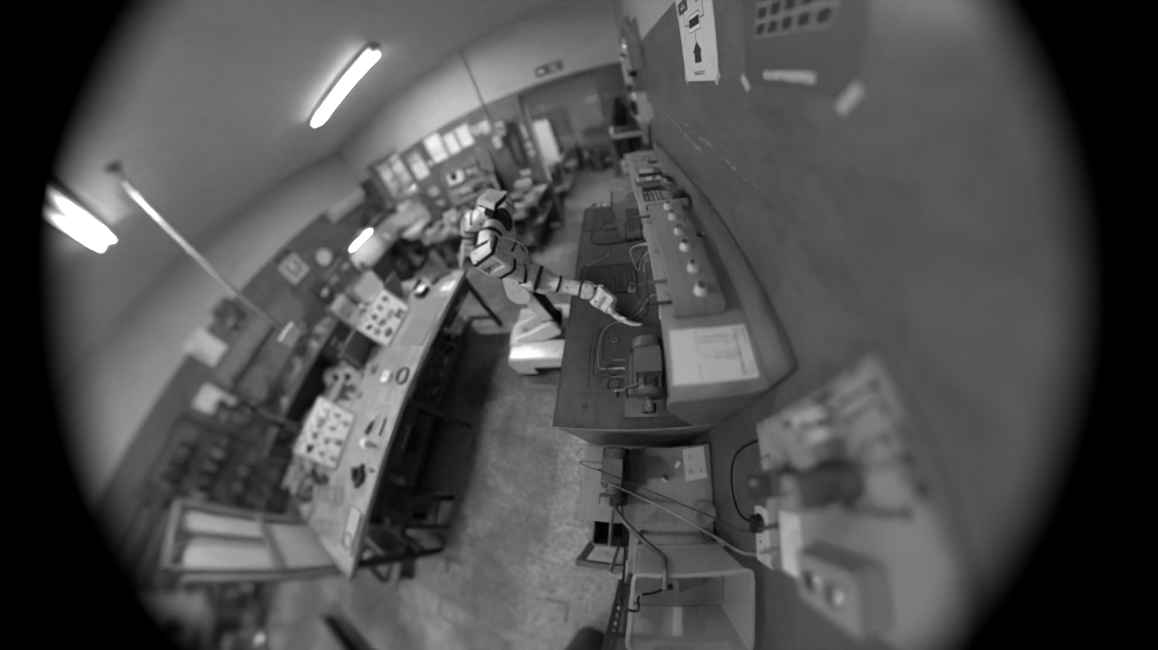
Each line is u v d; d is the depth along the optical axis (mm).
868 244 149
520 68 1913
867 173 129
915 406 77
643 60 1031
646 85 1221
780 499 240
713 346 491
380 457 887
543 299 1531
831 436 149
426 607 642
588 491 819
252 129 578
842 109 129
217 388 810
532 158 2806
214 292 918
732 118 409
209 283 862
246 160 744
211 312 873
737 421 568
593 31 1556
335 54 652
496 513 1200
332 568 431
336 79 897
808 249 271
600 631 530
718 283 607
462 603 697
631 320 1125
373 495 734
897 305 114
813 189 231
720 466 649
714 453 739
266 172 1162
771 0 131
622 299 1230
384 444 945
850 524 91
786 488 161
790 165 270
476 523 1152
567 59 1820
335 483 768
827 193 204
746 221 487
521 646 484
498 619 624
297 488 687
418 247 4198
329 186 2453
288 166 1505
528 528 1100
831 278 224
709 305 521
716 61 362
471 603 702
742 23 215
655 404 722
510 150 2695
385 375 1288
